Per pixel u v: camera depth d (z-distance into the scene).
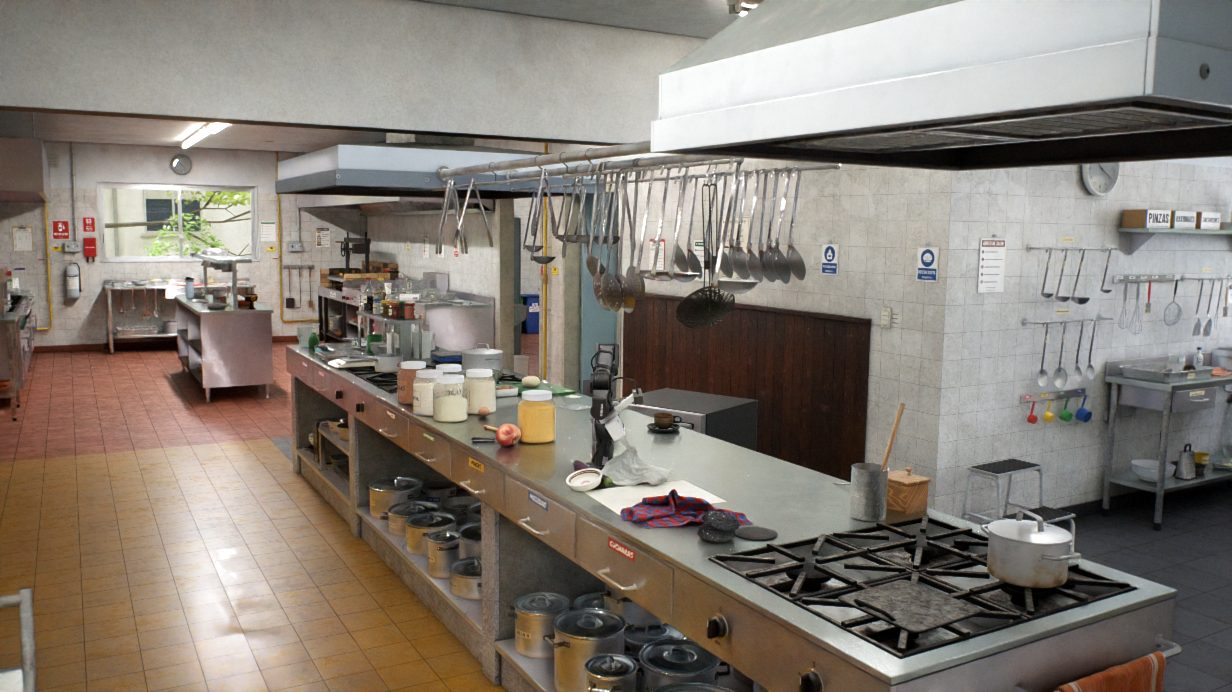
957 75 1.525
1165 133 2.297
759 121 1.963
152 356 12.640
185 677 3.678
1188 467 5.874
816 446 6.067
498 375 4.917
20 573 4.738
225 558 5.008
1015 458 5.567
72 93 3.976
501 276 10.386
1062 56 1.363
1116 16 1.306
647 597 2.567
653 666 3.113
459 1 4.655
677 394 5.319
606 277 3.222
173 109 4.170
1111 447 5.919
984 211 5.215
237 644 3.979
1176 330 6.243
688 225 7.219
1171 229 5.752
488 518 3.622
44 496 6.087
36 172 8.249
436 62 4.724
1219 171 6.298
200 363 10.415
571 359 9.159
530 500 3.200
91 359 12.283
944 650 1.922
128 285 13.055
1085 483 5.929
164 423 8.388
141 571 4.798
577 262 9.080
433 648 3.973
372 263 14.246
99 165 12.970
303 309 14.514
